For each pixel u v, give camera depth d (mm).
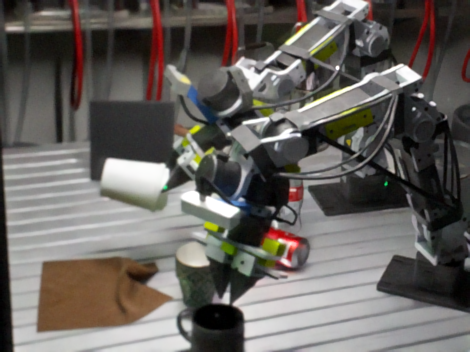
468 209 3081
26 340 1679
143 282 1862
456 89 3469
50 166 2231
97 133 2160
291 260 1921
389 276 1945
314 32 1968
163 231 2031
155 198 1842
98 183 2183
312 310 1844
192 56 3014
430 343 1781
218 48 3038
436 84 3425
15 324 1714
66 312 1756
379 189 2203
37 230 1988
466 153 3185
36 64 2833
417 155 1748
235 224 1517
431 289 1905
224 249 1629
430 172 1772
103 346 1686
